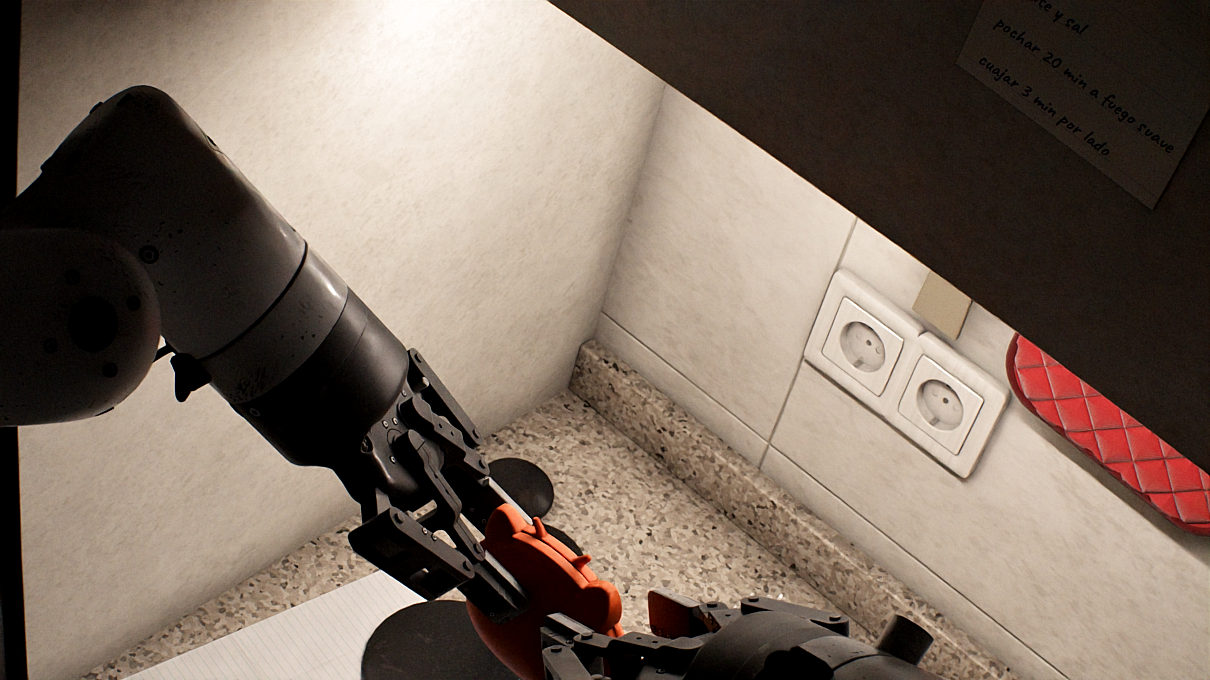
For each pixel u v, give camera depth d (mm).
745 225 1324
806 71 805
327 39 992
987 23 727
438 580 809
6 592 1089
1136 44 682
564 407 1491
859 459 1336
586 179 1318
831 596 1389
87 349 658
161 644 1224
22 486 1015
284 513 1272
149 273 738
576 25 1181
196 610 1254
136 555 1154
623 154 1338
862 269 1264
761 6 807
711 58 840
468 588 833
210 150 750
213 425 1136
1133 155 703
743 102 837
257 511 1241
